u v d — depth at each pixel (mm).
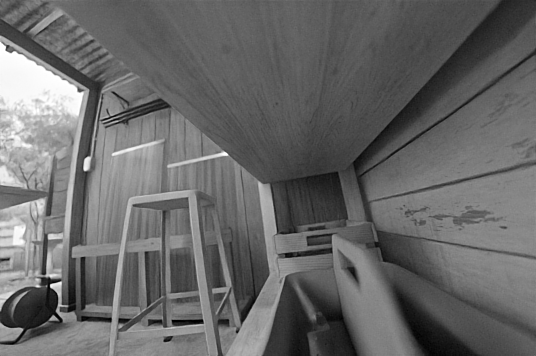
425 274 520
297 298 407
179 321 922
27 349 666
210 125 355
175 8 148
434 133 406
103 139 1458
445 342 216
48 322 943
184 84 241
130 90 1356
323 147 566
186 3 146
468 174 334
